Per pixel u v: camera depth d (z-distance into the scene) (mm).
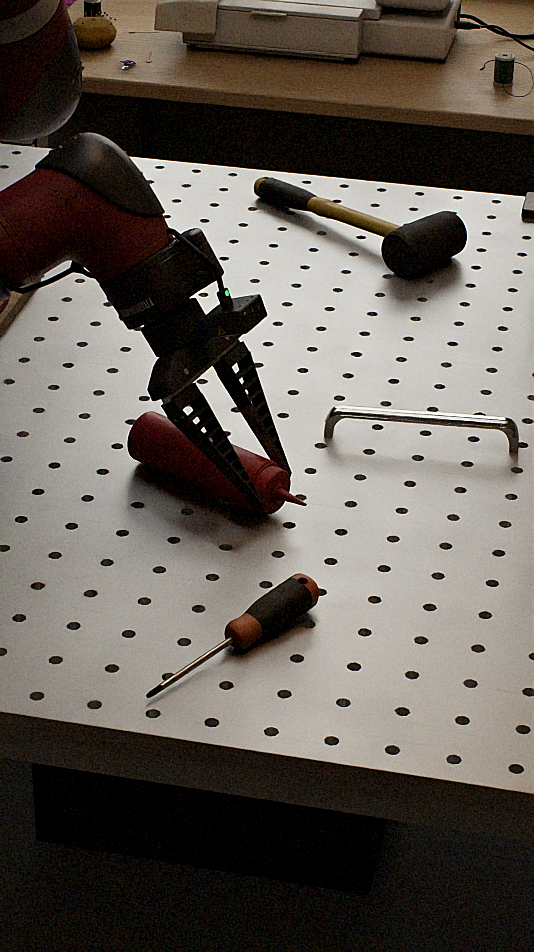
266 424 1909
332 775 1589
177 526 1877
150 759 1636
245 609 1761
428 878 2199
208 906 2155
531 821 1582
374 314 2279
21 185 1780
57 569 1811
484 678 1680
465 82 2934
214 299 2297
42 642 1713
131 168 1798
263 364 2161
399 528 1881
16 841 2239
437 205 2544
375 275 2361
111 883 2183
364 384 2126
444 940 2117
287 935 2119
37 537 1856
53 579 1796
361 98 2869
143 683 1666
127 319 1823
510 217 2516
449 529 1881
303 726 1620
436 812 1598
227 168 2638
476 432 2041
